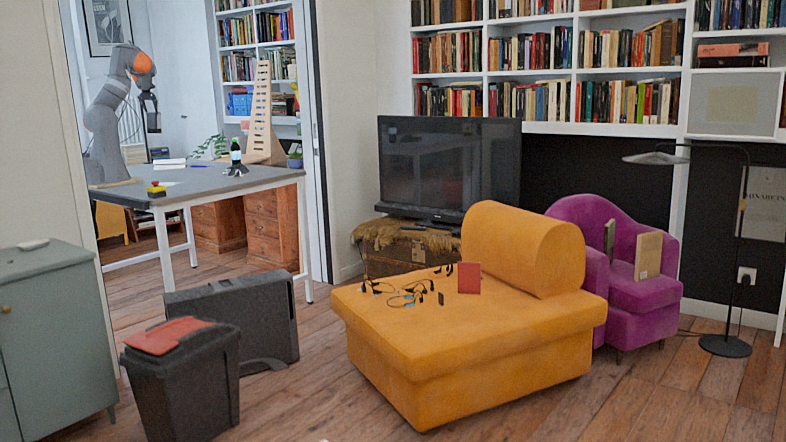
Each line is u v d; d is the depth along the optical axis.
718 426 2.303
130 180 3.316
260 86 4.985
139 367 2.089
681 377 2.690
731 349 2.894
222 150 4.950
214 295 2.681
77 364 2.281
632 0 3.013
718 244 3.211
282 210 4.261
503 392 2.400
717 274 3.248
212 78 5.257
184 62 5.429
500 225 2.734
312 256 4.162
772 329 3.115
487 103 3.684
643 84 3.080
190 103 5.516
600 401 2.525
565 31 3.271
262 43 4.850
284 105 4.909
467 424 2.401
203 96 5.383
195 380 2.218
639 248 2.744
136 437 2.378
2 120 2.320
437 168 3.661
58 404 2.238
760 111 2.743
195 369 2.209
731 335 3.087
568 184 3.689
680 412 2.413
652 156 2.852
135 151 5.268
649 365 2.814
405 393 2.282
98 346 2.343
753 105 2.755
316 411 2.535
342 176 4.029
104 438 2.375
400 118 3.754
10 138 2.353
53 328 2.189
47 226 2.517
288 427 2.423
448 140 3.563
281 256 4.336
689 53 2.890
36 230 2.482
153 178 3.464
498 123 3.325
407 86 4.024
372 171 4.285
